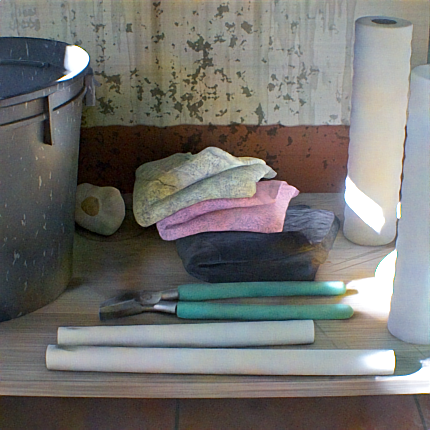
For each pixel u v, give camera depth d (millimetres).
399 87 861
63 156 770
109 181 1099
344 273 884
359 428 984
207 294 828
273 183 964
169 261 910
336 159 1085
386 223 929
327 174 1095
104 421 1000
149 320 803
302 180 1098
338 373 713
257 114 1059
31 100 698
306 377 718
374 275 879
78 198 953
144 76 1037
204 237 886
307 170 1092
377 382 715
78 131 799
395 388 718
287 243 857
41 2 994
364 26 841
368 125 880
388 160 894
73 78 737
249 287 833
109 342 745
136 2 995
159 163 1006
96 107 1054
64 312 816
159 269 894
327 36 1014
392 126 878
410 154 698
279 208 917
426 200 699
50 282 819
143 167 1025
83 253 927
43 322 799
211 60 1028
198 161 897
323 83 1041
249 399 1040
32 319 803
